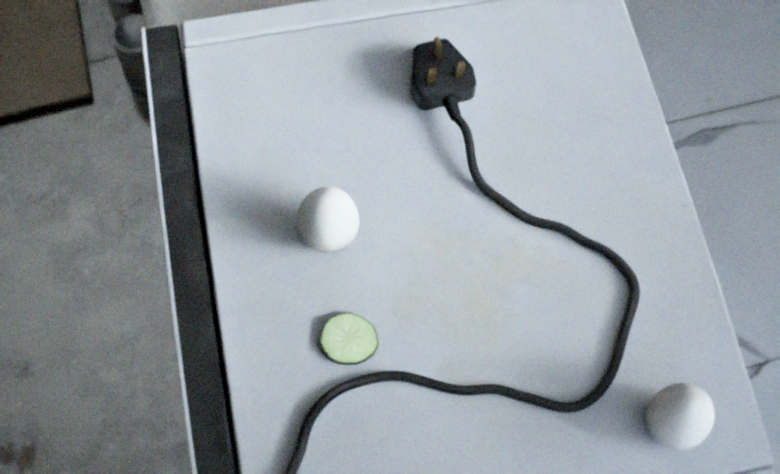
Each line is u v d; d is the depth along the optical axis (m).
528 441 0.727
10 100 1.557
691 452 0.724
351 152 0.816
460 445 0.726
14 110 1.550
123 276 1.463
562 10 0.871
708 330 0.760
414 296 0.770
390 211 0.797
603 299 0.770
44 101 1.556
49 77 1.573
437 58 0.821
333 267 0.778
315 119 0.828
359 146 0.818
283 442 0.726
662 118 0.831
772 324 2.331
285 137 0.821
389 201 0.800
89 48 1.613
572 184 0.807
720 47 2.626
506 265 0.780
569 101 0.836
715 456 0.723
